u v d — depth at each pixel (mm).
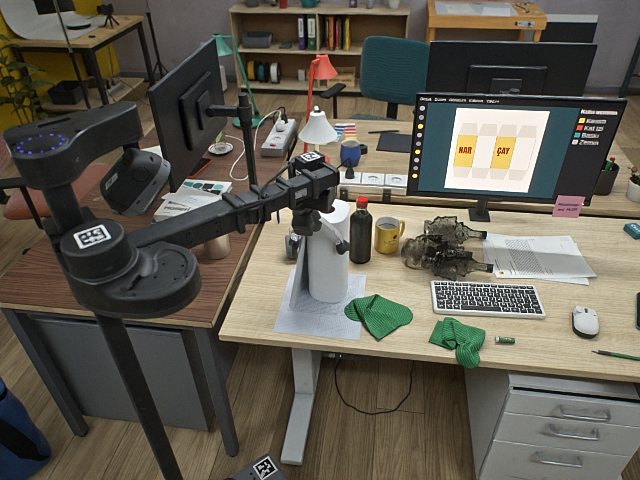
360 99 4593
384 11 4161
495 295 1373
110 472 1737
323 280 1337
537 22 3757
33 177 644
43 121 721
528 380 1323
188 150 1567
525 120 1313
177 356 1550
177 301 683
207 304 1359
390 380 2032
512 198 1458
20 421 1608
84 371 1678
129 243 722
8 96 3699
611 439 1376
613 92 4573
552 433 1354
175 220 805
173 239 785
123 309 671
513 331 1286
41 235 2911
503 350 1236
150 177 815
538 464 1501
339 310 1359
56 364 1677
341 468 1734
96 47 3654
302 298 1401
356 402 1950
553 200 1443
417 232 1650
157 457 1092
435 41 1647
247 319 1338
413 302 1380
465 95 1297
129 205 824
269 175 1943
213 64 1727
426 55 2806
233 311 1364
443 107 1323
